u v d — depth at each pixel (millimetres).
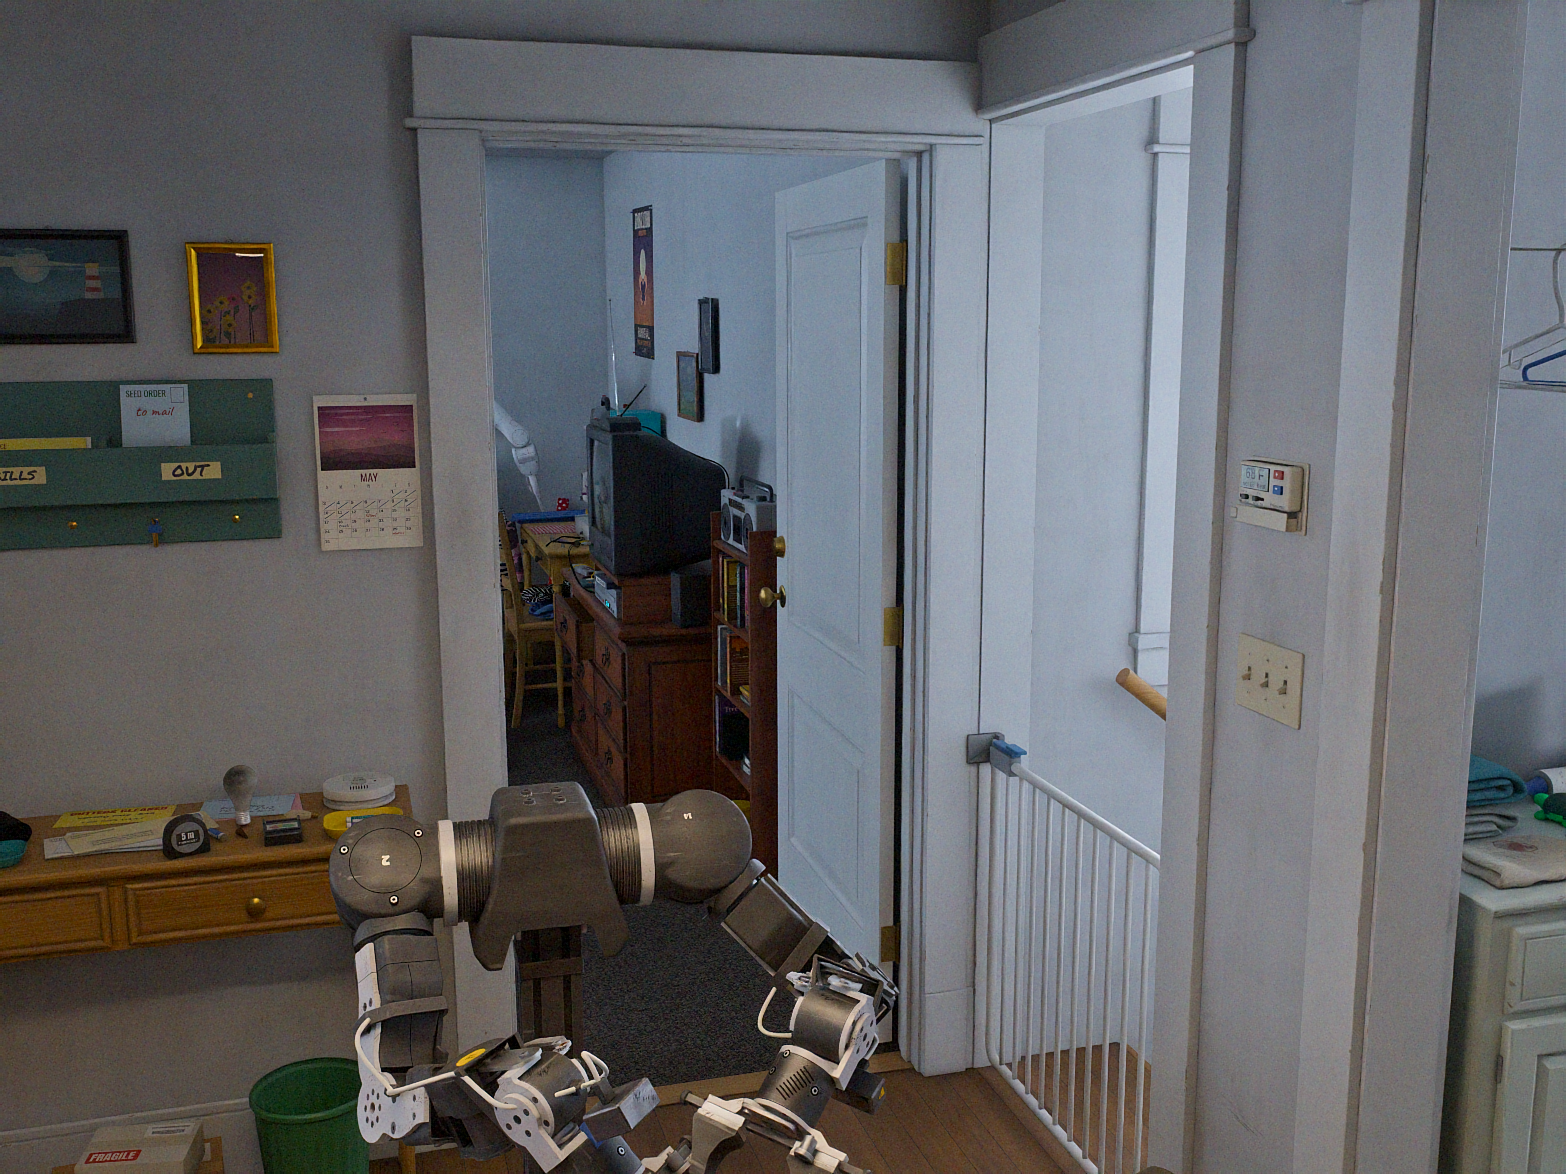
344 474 2863
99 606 2784
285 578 2870
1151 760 3483
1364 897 2046
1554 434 2502
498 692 3001
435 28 2782
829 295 3647
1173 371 3308
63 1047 2898
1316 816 2128
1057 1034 3068
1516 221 2411
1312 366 2119
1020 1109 3282
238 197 2736
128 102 2659
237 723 2889
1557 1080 2179
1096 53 2607
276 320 2777
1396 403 1929
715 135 2925
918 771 3338
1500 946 2127
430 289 2836
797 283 3911
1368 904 2050
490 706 3001
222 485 2728
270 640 2881
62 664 2783
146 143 2678
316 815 2764
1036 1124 3221
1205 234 2322
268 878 2620
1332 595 2067
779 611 4238
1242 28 2198
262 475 2744
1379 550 1968
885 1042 3587
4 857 2565
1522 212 2412
